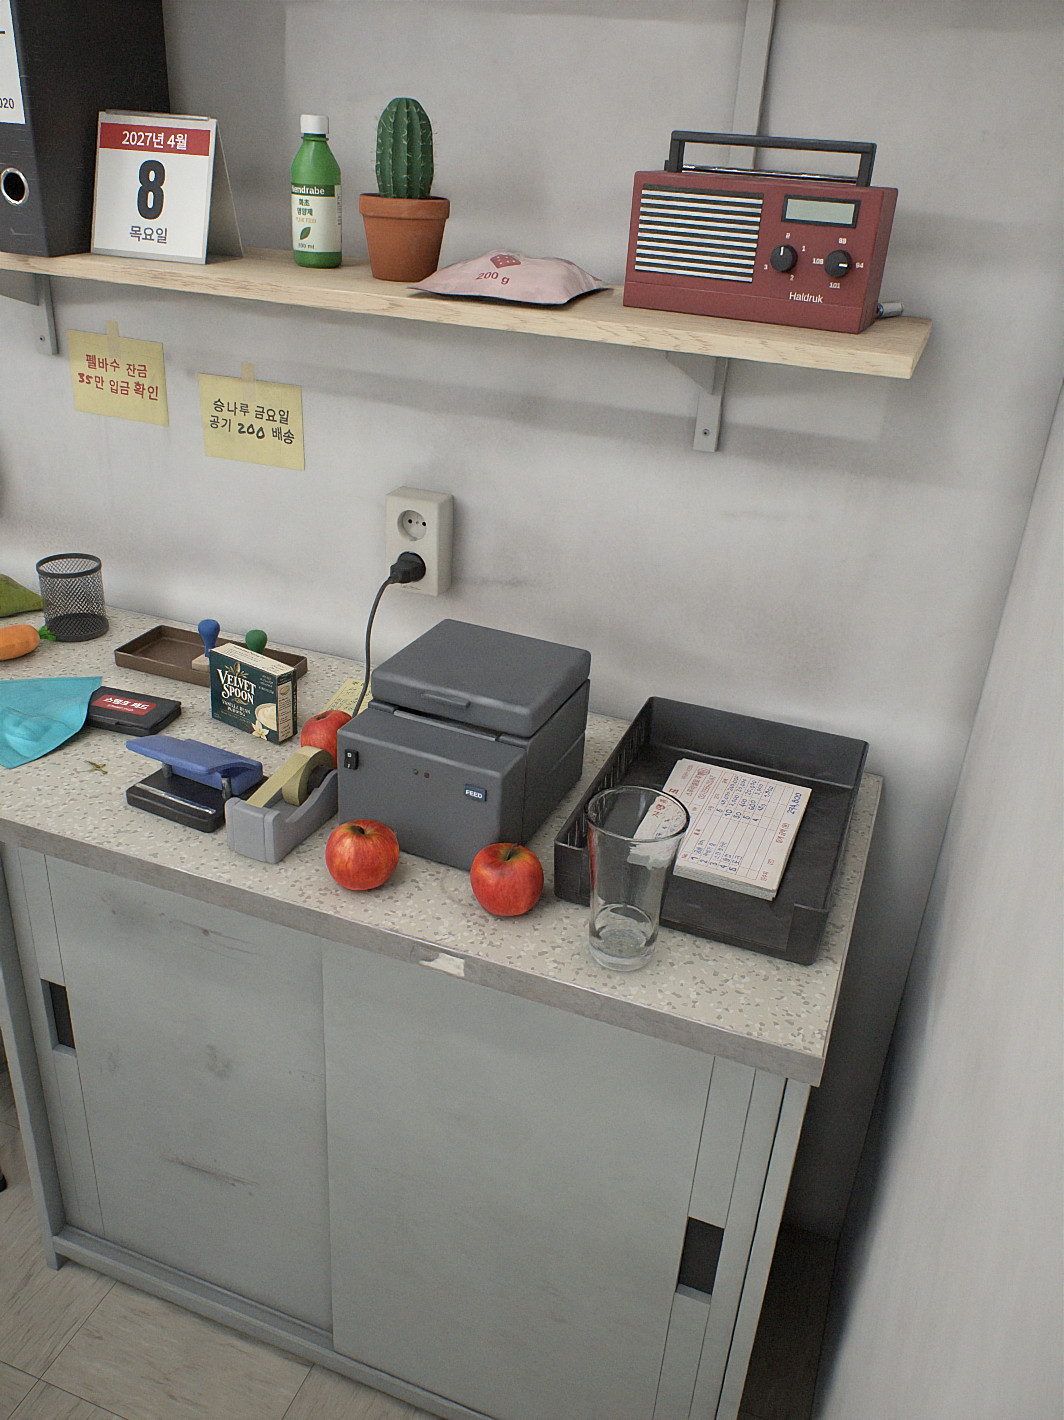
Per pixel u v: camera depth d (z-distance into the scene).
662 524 1.325
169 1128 1.381
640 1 1.117
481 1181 1.191
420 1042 1.139
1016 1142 0.501
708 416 1.242
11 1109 1.804
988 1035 0.652
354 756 1.122
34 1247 1.592
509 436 1.347
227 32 1.272
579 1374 1.263
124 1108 1.397
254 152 1.317
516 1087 1.118
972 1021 0.734
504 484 1.375
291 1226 1.374
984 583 1.225
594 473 1.329
